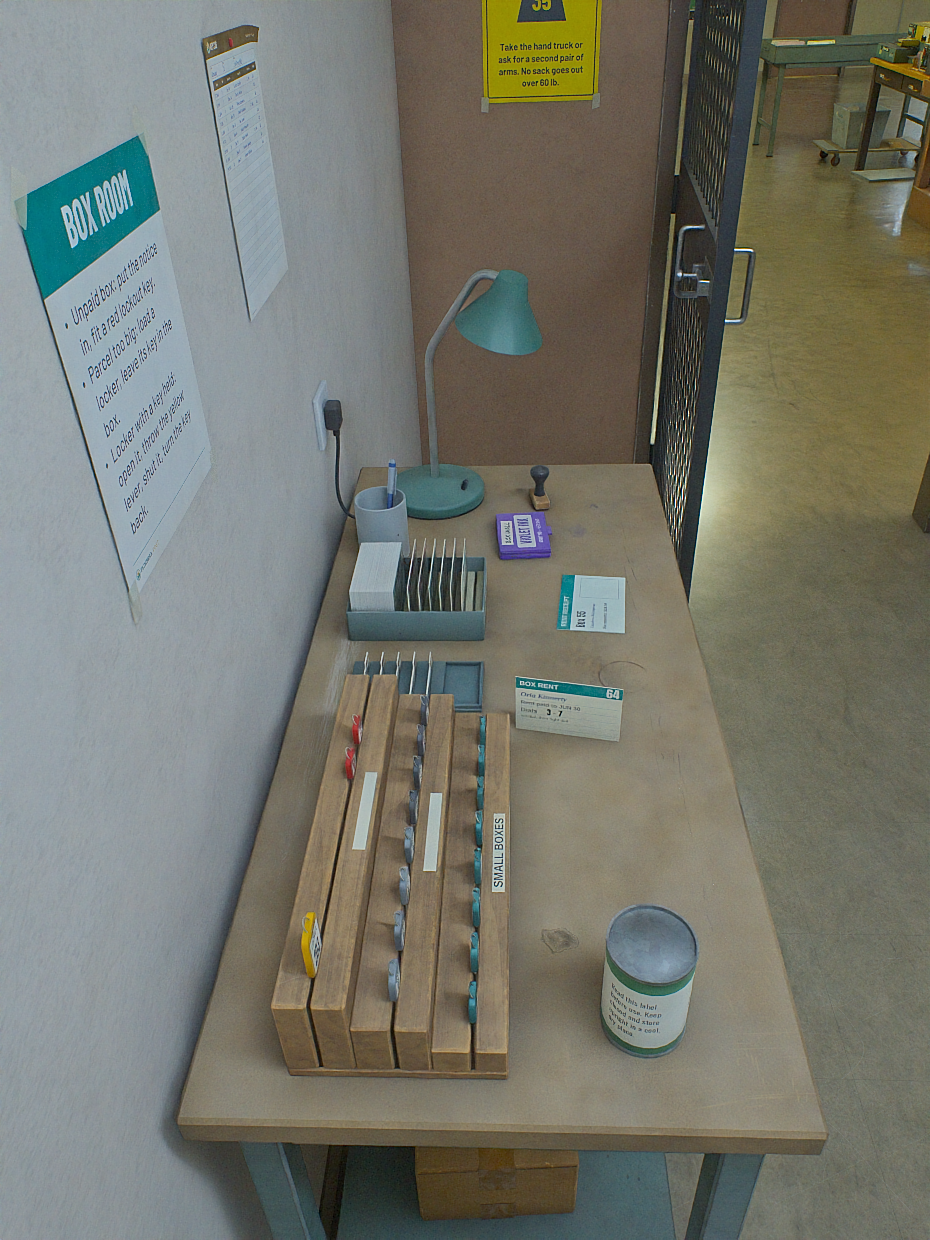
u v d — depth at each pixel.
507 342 1.364
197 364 0.912
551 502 1.621
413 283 2.787
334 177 1.617
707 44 2.163
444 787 0.980
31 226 0.596
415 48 2.437
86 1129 0.673
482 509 1.609
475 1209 1.310
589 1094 0.792
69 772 0.647
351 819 0.909
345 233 1.720
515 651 1.285
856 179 7.649
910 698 2.526
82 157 0.672
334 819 0.910
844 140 7.990
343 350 1.694
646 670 1.243
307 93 1.408
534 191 2.627
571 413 3.008
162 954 0.817
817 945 1.923
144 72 0.786
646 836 1.015
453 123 2.535
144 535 0.774
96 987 0.689
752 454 3.726
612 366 2.913
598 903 0.947
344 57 1.719
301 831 1.036
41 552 0.610
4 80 0.570
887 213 6.728
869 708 2.499
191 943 0.890
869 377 4.319
